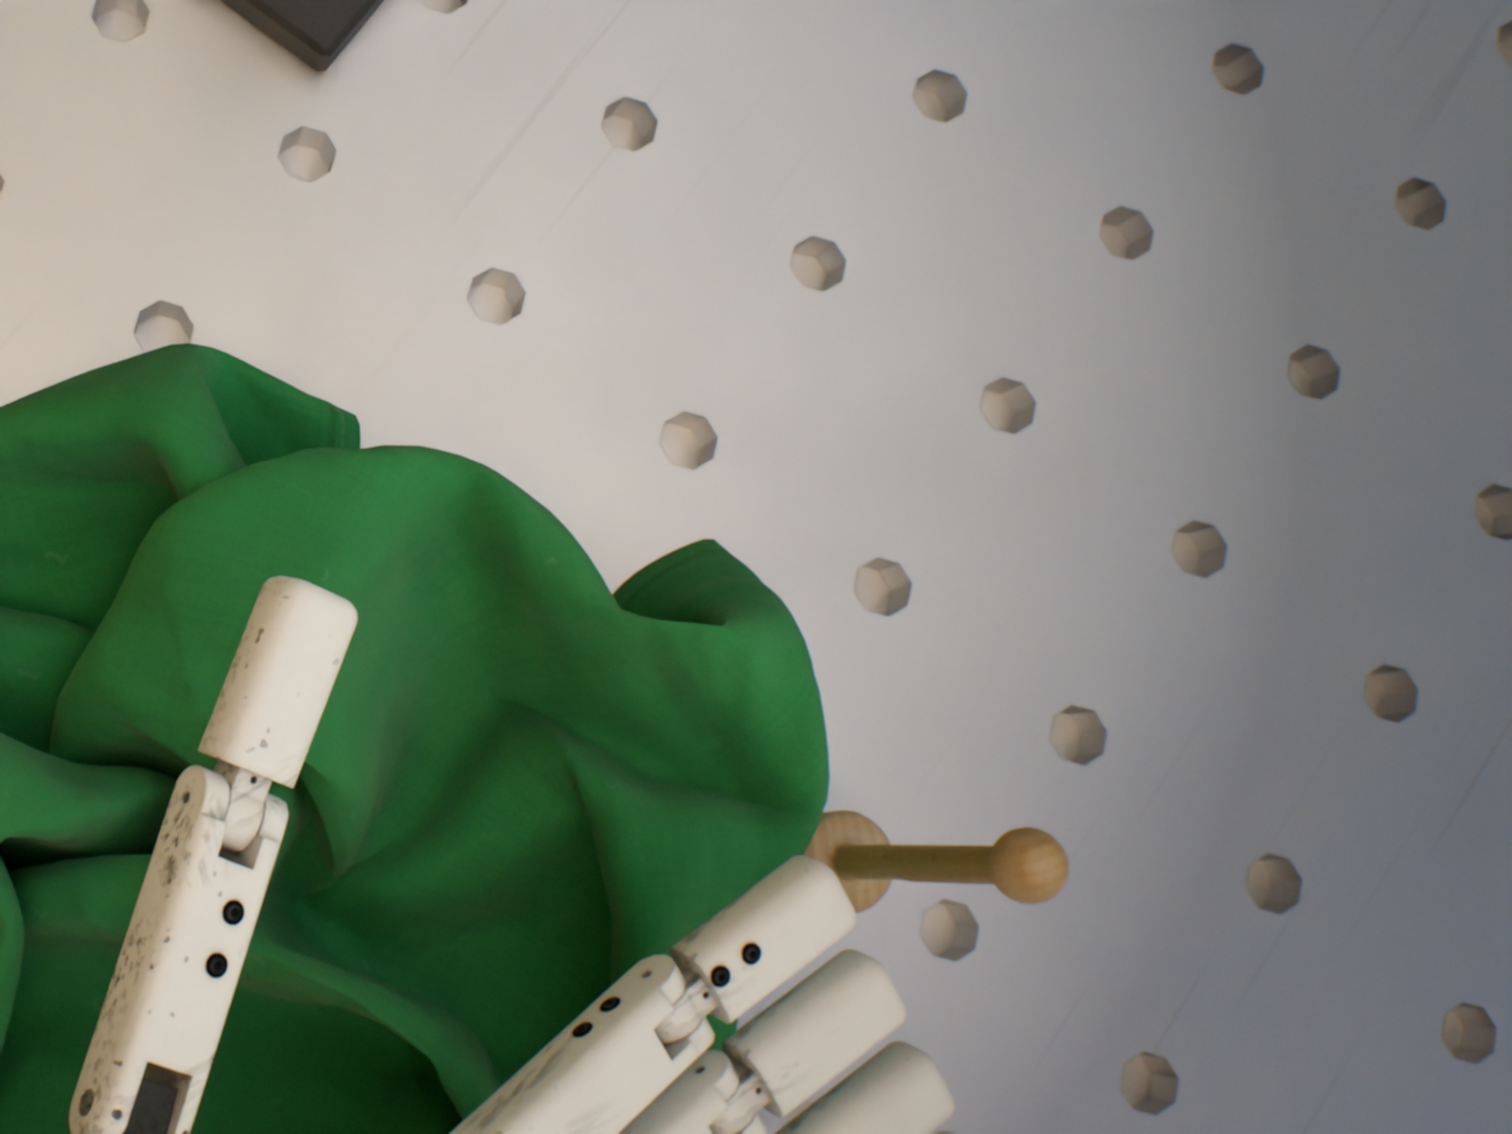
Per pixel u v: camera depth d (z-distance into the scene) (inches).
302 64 18.57
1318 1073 17.14
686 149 18.60
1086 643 17.83
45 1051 16.42
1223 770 17.66
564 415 18.01
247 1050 16.68
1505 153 19.06
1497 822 17.69
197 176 18.30
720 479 17.97
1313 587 18.05
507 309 18.68
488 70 18.66
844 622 17.75
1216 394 18.39
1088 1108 16.98
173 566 15.83
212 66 18.52
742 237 18.45
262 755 12.08
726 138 18.65
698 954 13.48
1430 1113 17.12
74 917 15.38
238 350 17.98
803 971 17.10
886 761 17.52
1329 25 19.24
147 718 15.51
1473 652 18.00
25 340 17.89
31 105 18.35
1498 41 19.81
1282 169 18.89
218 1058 16.66
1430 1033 17.27
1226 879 17.45
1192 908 17.39
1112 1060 17.08
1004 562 17.95
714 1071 13.56
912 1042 17.02
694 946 13.57
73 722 16.25
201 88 18.47
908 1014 17.07
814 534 17.91
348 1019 16.61
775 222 18.50
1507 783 17.77
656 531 17.84
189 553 15.82
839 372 18.23
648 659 15.93
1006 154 18.77
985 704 17.67
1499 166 19.03
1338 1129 17.05
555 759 16.18
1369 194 18.89
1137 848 17.47
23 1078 16.28
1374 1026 17.25
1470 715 17.88
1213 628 17.92
